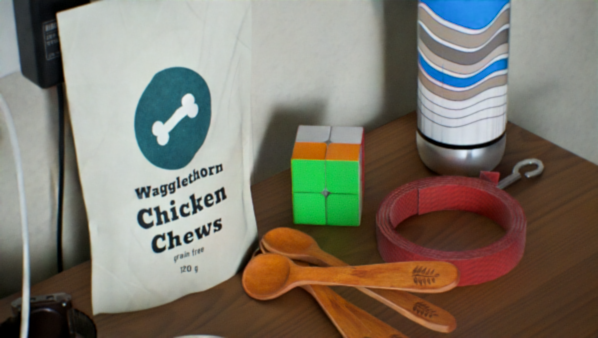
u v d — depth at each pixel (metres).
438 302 0.982
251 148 1.149
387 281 0.940
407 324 0.962
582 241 1.041
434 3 1.058
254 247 1.037
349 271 0.958
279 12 1.123
